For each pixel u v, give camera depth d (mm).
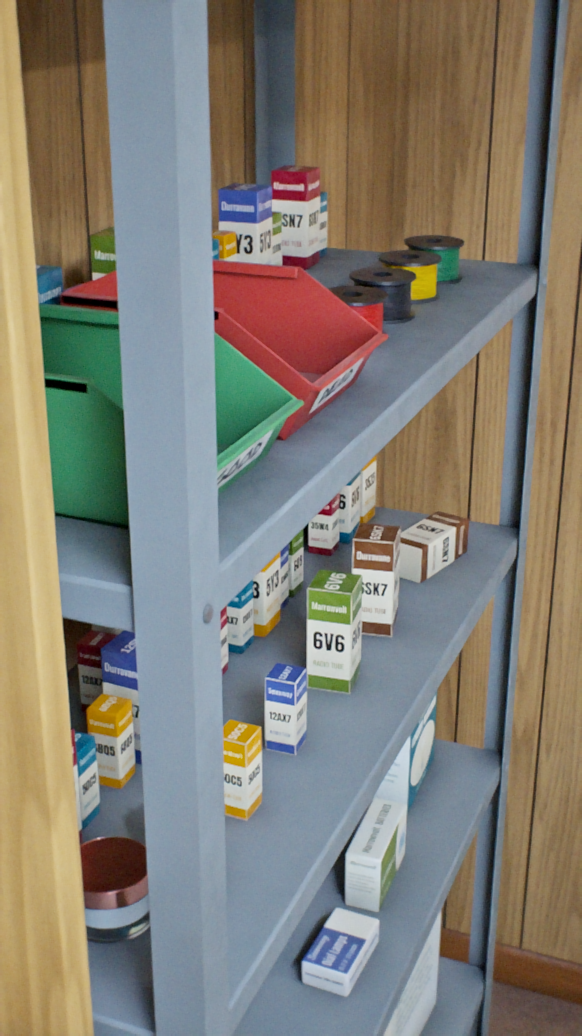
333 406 1007
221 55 1429
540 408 2088
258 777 1060
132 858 939
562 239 1978
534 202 1446
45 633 642
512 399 1539
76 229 1207
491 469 2158
